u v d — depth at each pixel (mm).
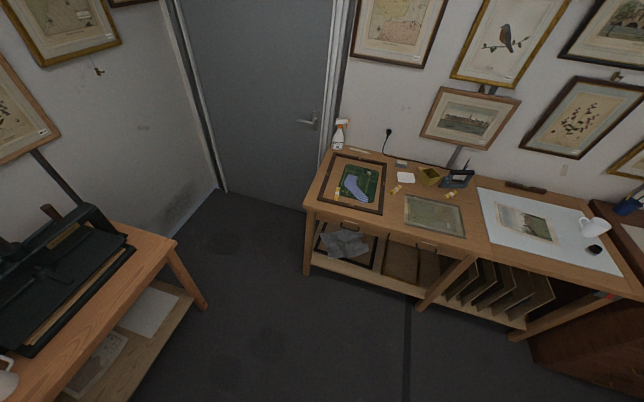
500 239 1268
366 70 1412
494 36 1134
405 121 1545
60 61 1085
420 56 1268
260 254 2084
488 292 1590
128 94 1448
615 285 1129
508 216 1386
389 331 1736
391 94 1460
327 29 1329
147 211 1805
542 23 1058
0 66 922
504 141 1456
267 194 2416
